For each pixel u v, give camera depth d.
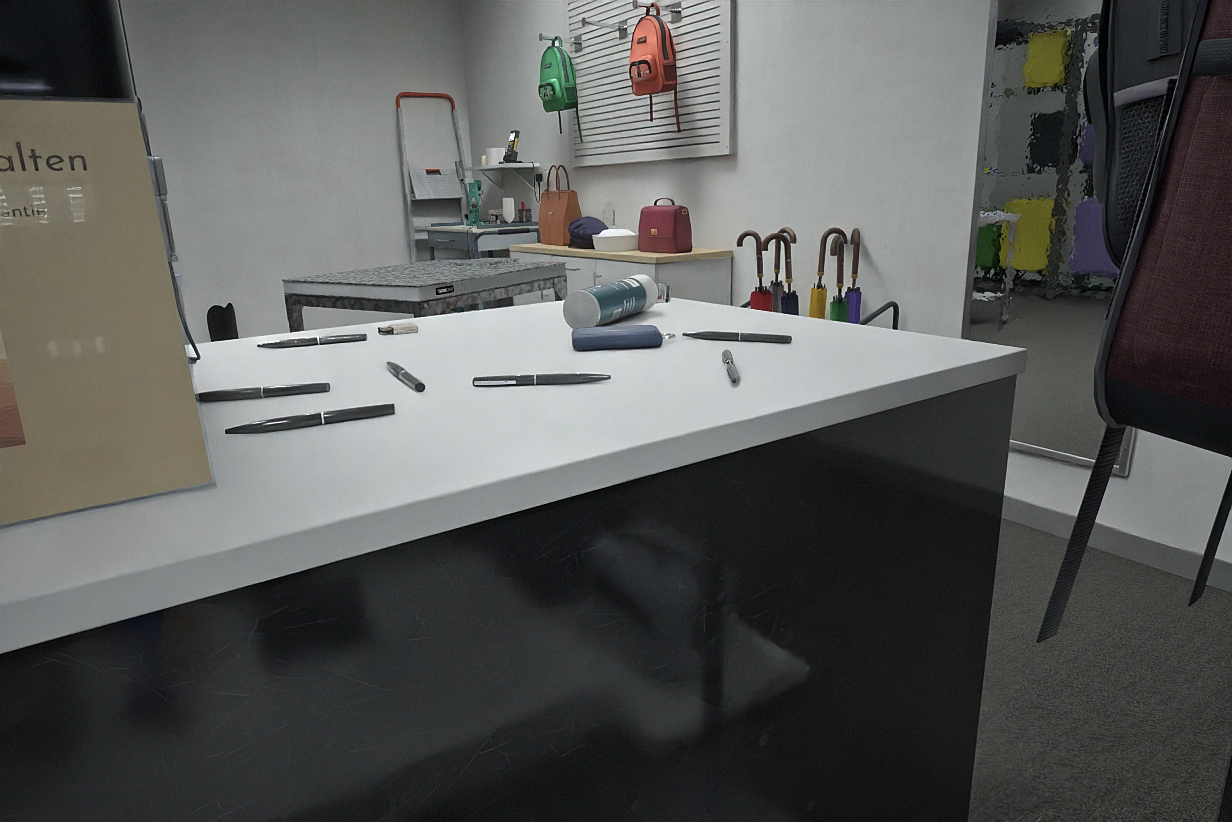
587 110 4.131
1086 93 0.706
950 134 2.536
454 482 0.527
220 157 4.578
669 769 0.695
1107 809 1.395
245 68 4.557
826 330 1.031
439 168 5.322
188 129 4.460
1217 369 0.293
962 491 0.877
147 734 0.441
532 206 4.852
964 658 0.959
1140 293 0.315
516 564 0.558
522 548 0.558
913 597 0.864
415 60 5.088
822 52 2.887
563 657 0.600
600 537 0.596
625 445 0.592
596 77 4.014
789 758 0.795
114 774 0.435
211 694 0.456
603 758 0.646
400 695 0.527
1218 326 0.289
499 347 0.988
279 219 4.825
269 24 4.580
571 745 0.623
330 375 0.860
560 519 0.572
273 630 0.469
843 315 2.629
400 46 5.017
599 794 0.652
